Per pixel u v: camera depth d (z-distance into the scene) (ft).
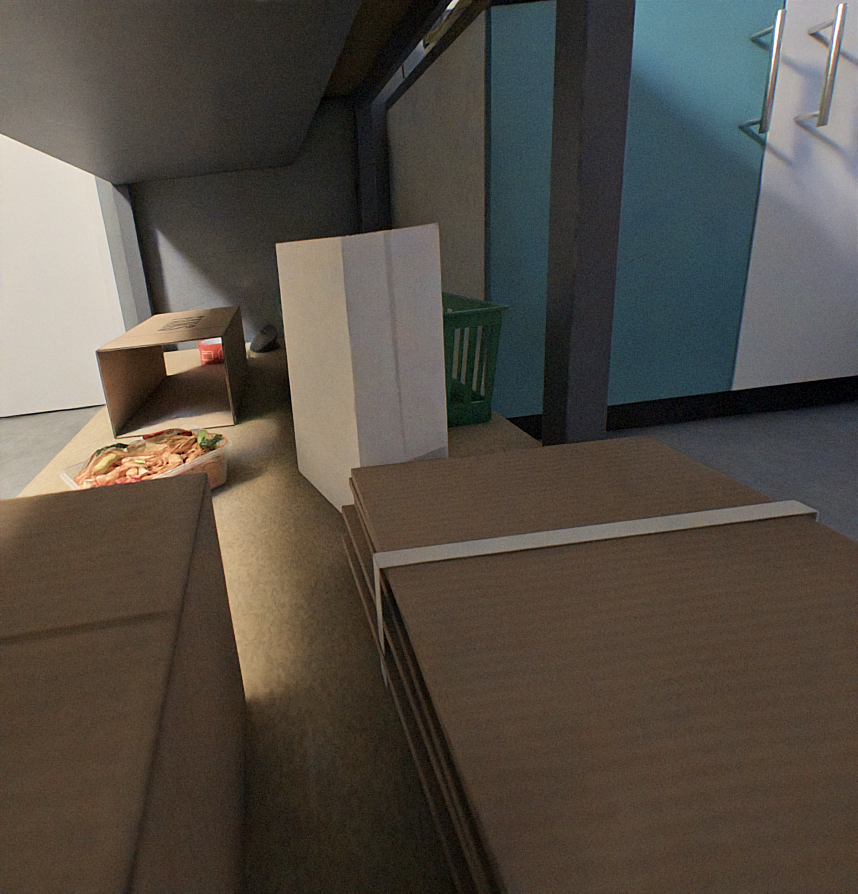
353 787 0.754
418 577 0.812
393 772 0.769
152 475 1.587
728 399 3.122
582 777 0.500
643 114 2.458
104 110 2.055
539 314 2.706
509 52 2.352
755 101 2.469
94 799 0.321
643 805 0.471
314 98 2.240
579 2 1.291
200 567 0.610
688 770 0.495
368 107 3.962
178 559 0.566
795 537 0.805
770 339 2.816
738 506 0.900
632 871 0.425
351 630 1.054
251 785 0.774
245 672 0.981
